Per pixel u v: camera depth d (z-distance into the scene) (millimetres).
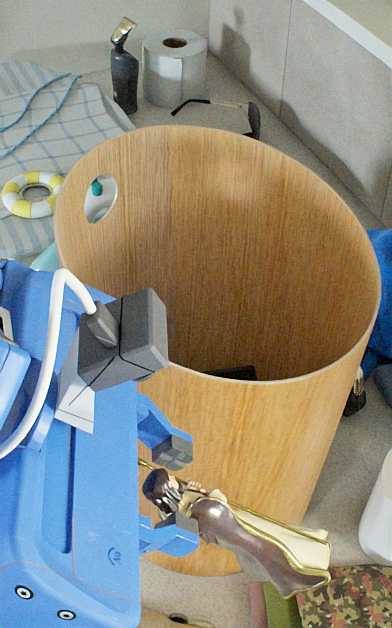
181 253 826
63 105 1293
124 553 375
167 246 815
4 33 1410
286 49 1340
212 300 870
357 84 1185
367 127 1195
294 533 486
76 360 365
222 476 681
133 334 351
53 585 332
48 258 972
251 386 592
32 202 1090
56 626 345
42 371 322
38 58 1472
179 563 811
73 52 1494
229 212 800
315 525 872
